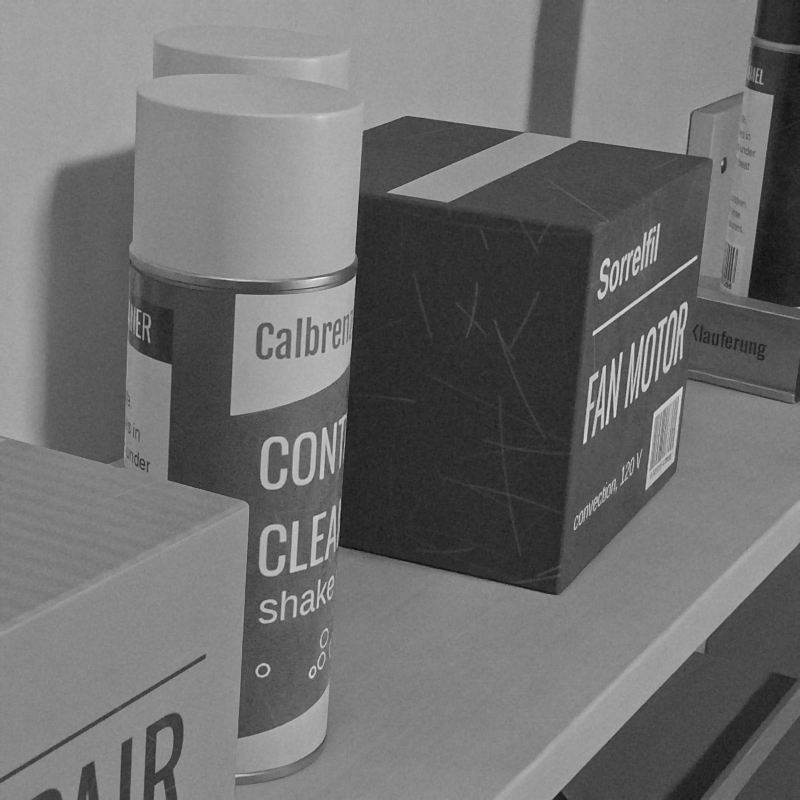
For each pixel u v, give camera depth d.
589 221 0.747
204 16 0.885
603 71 1.314
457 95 1.127
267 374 0.588
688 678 1.236
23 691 0.446
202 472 0.596
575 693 0.702
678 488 0.903
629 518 0.857
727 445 0.963
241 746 0.623
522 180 0.808
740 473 0.927
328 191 0.582
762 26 1.123
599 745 0.709
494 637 0.741
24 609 0.445
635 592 0.789
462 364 0.770
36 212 0.805
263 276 0.579
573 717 0.685
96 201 0.840
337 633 0.735
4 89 0.773
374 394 0.788
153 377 0.596
